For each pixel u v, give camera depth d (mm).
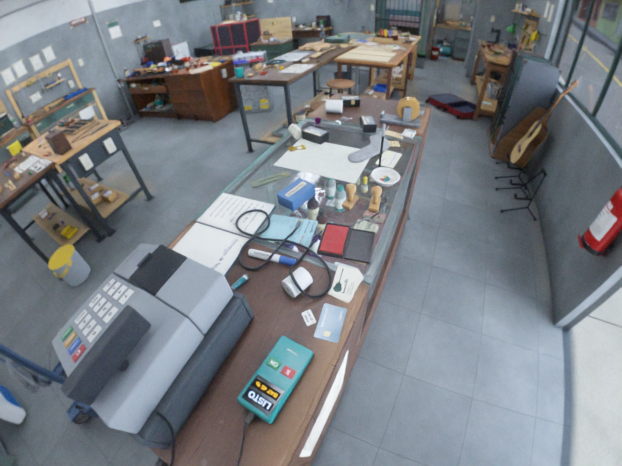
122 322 344
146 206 2493
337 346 548
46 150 1824
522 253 1810
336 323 583
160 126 3946
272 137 2840
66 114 3127
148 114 4355
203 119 3869
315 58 2767
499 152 2645
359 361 1414
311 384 498
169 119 4116
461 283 1691
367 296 668
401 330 1515
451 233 1999
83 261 1904
